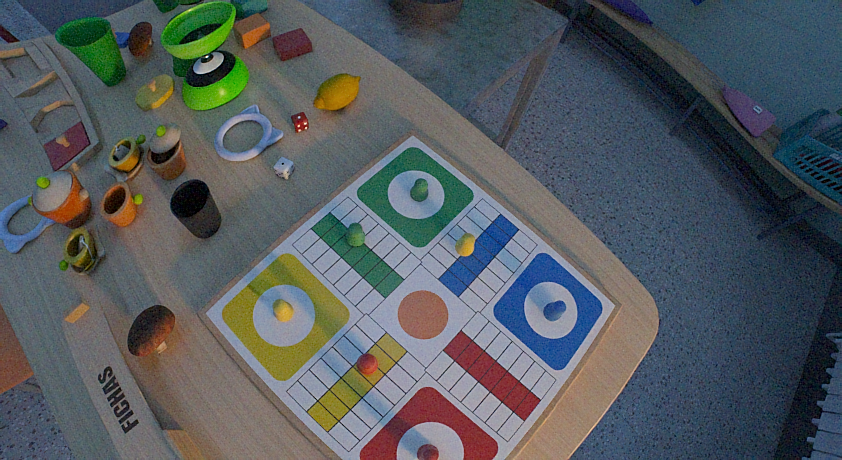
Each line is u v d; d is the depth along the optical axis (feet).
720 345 4.058
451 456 1.264
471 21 2.456
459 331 1.438
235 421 1.265
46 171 1.489
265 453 1.235
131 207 1.447
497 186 1.741
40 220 1.444
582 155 4.893
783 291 4.522
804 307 4.451
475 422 1.317
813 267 4.787
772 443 3.592
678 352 3.976
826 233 4.744
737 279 4.485
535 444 1.337
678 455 3.477
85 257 1.317
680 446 3.520
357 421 1.283
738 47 4.243
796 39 3.846
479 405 1.342
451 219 1.608
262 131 1.740
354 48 2.011
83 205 1.404
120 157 1.519
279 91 1.844
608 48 6.080
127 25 2.058
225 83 1.715
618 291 1.608
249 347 1.337
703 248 4.595
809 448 3.376
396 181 1.651
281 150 1.707
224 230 1.537
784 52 3.960
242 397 1.303
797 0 3.700
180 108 1.765
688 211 4.802
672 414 3.674
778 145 4.056
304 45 1.907
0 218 1.389
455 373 1.378
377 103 1.860
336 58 1.967
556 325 1.481
